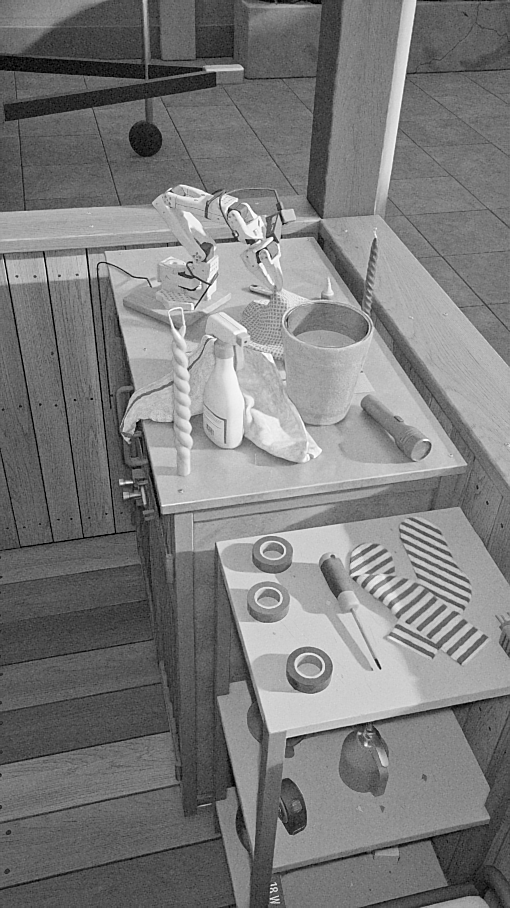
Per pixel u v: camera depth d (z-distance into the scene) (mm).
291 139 5431
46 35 6516
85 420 2252
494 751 1490
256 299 1736
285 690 1084
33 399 2171
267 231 1550
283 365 1541
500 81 6634
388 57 1820
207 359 1406
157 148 5070
